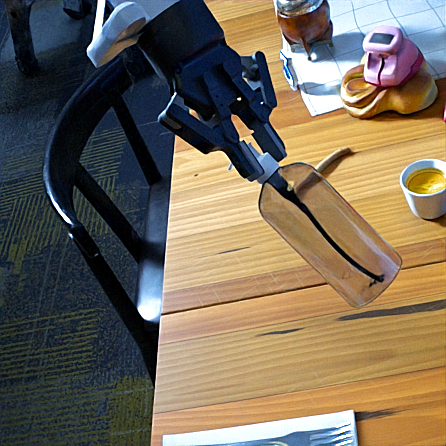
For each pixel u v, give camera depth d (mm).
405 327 785
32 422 1789
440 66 1089
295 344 812
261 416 760
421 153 969
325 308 835
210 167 1078
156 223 1457
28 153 2667
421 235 870
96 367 1855
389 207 917
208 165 1083
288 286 875
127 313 1246
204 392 802
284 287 875
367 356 774
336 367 776
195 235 985
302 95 1137
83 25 3302
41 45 3286
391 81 1003
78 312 2013
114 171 2428
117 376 1815
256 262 917
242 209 994
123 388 1783
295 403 759
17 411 1827
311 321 828
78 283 2096
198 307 894
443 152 958
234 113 709
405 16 1214
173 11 646
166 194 1511
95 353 1890
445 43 1128
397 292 821
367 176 968
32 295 2117
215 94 667
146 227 1463
